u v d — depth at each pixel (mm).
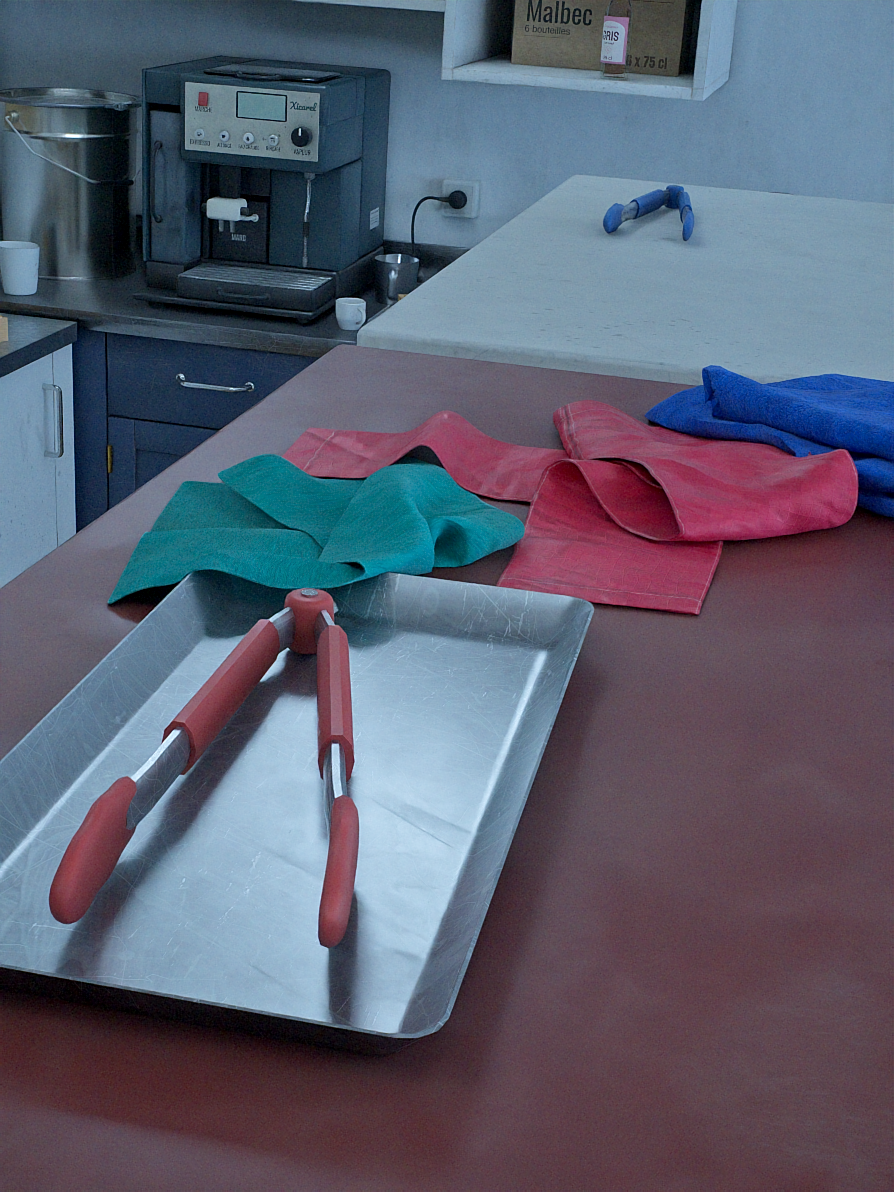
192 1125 429
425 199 3858
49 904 487
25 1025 463
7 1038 457
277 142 3401
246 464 869
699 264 1559
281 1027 451
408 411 1048
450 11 3242
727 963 510
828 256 1636
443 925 516
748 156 3712
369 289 3871
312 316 3482
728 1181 421
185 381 3494
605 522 868
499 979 495
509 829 543
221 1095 440
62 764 588
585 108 3761
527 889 542
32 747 579
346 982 487
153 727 629
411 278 3716
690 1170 424
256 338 3445
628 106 3737
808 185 3702
